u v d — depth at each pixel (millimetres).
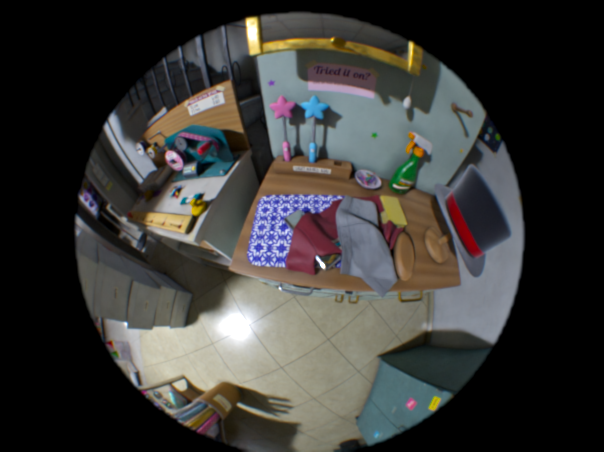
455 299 552
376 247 272
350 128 304
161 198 361
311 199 380
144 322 409
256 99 578
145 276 616
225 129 351
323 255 272
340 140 348
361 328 874
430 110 147
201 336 822
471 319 294
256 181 590
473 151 319
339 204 365
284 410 489
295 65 154
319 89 215
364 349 781
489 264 275
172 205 332
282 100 232
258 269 297
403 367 422
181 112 242
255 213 369
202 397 290
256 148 486
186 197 328
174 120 262
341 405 496
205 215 301
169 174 424
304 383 662
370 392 486
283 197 386
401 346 731
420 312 853
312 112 256
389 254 272
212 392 397
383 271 270
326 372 709
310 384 655
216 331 865
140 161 444
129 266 495
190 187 363
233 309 971
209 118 300
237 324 912
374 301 970
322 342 845
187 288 1032
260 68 159
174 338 752
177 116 251
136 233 1389
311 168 408
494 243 74
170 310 709
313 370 726
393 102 187
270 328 907
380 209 354
